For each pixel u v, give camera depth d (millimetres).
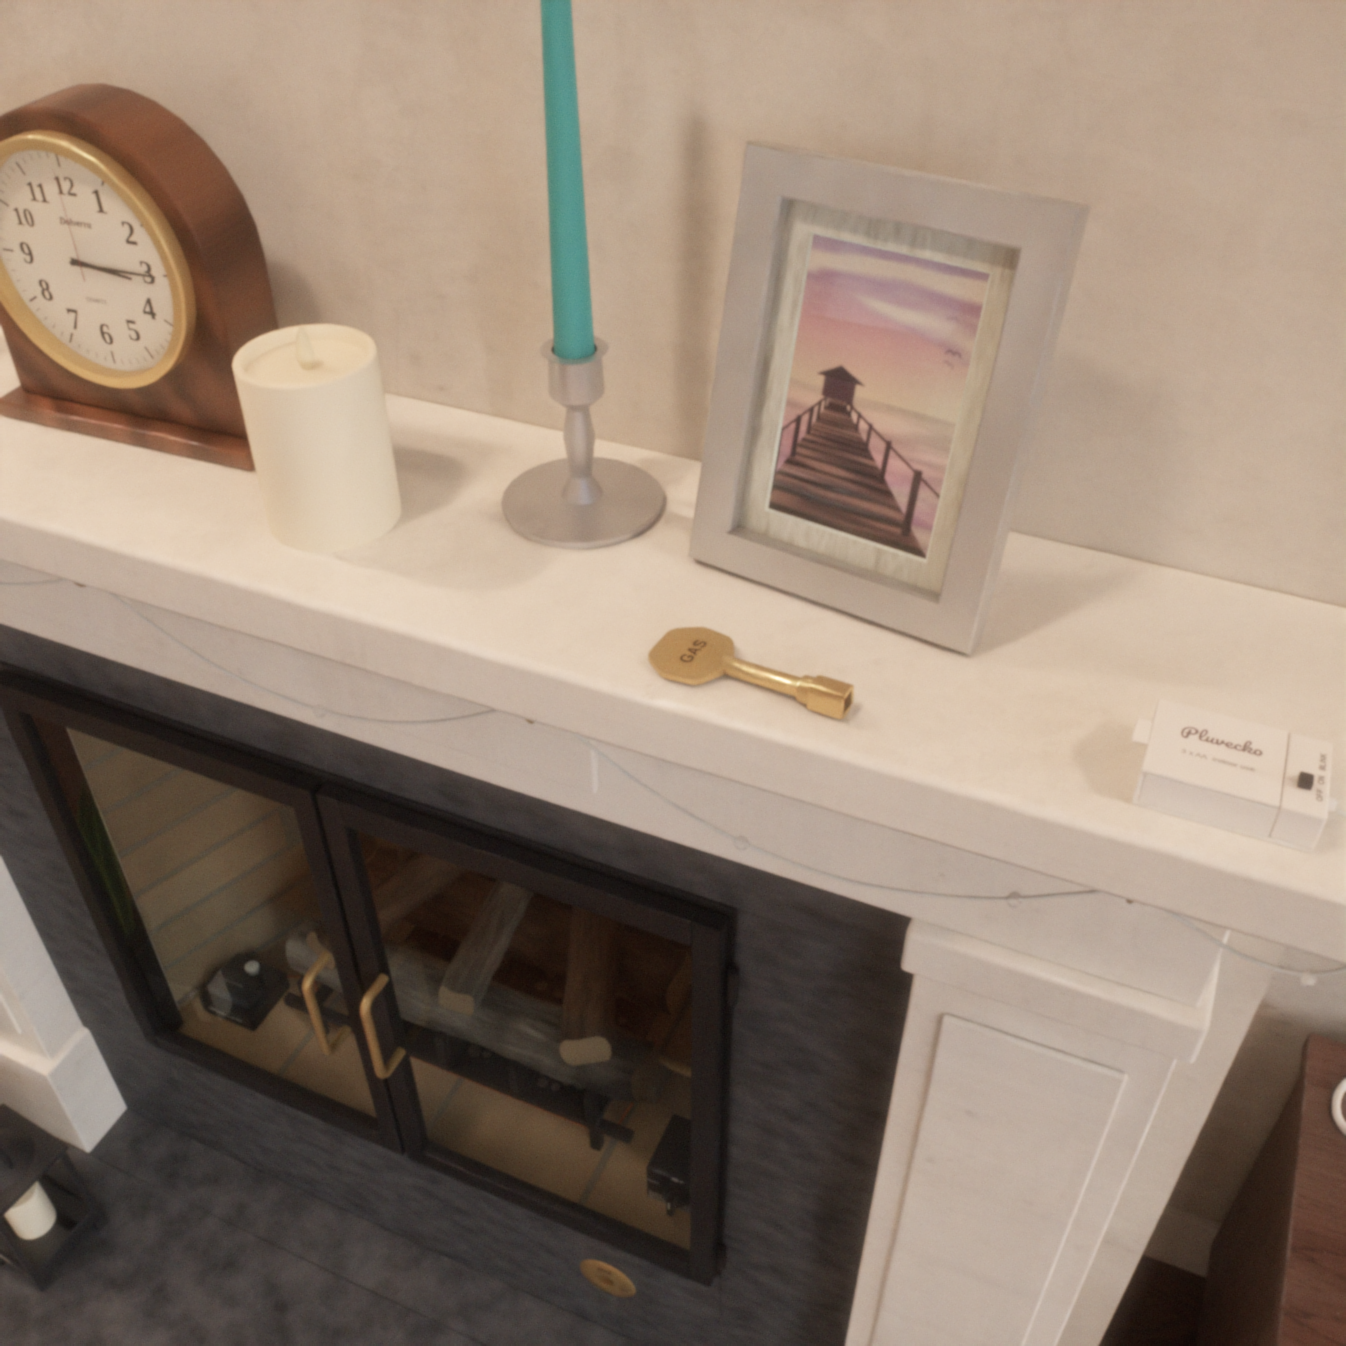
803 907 992
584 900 1063
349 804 1122
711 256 721
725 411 673
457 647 667
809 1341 1416
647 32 661
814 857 865
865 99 637
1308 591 693
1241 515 684
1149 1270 1671
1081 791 583
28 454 813
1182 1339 1602
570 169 633
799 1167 1212
